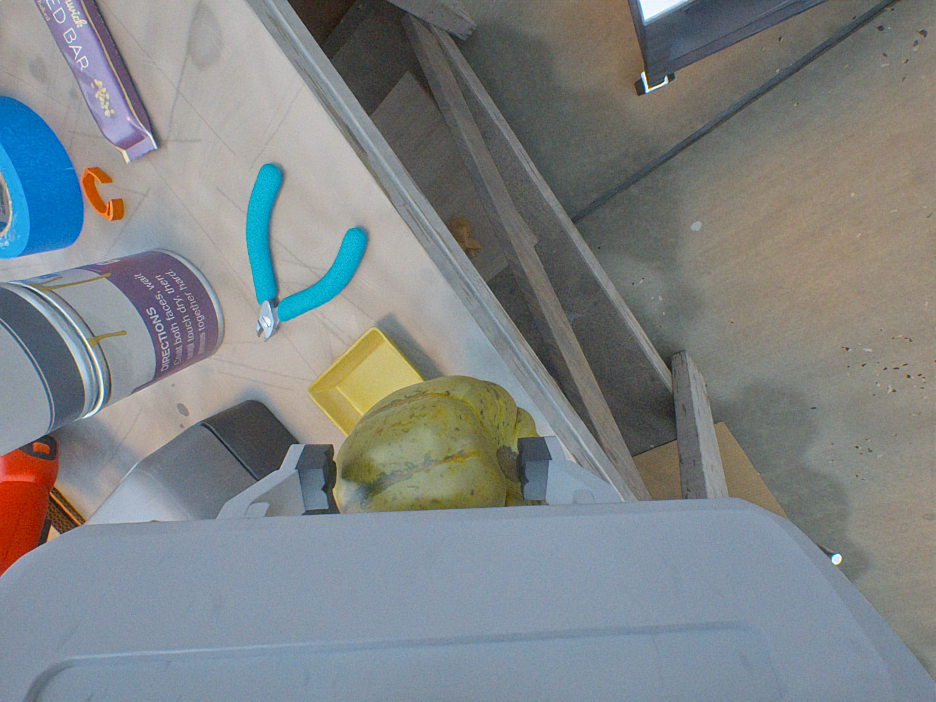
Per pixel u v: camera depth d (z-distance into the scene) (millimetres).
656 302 1100
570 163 1046
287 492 157
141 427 461
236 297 352
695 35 715
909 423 1020
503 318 318
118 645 96
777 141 906
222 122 297
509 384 301
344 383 342
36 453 430
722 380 1119
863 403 1035
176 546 118
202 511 307
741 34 709
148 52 295
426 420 168
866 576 1189
